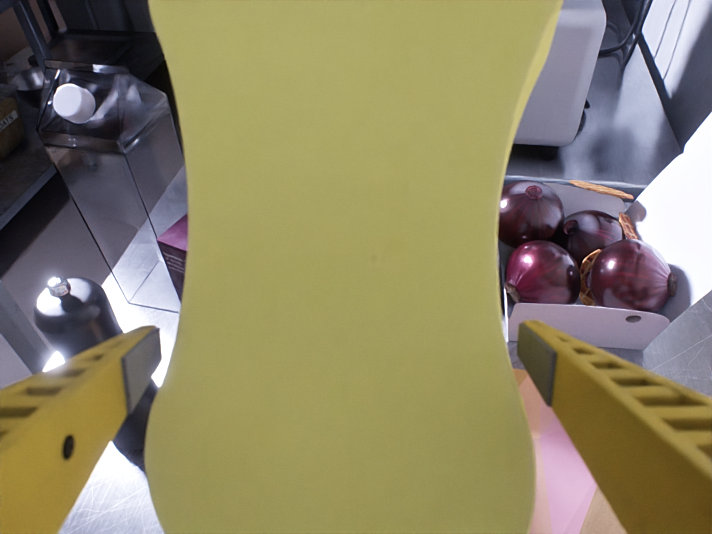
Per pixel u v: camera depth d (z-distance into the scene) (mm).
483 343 113
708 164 512
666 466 77
